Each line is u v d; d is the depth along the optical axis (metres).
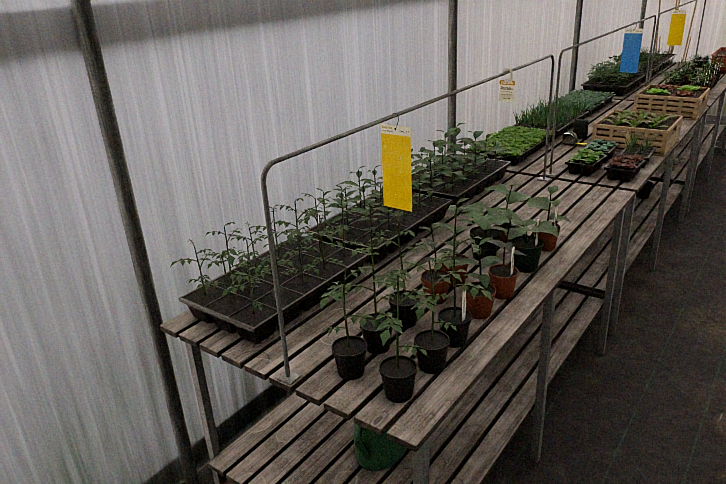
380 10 2.599
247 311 1.680
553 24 4.248
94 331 1.799
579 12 4.538
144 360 1.972
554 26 4.272
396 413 1.373
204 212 2.044
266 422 2.156
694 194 4.628
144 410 2.016
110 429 1.920
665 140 2.946
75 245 1.692
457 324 1.550
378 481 1.884
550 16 4.172
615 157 2.812
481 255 2.032
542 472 2.210
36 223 1.590
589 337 2.974
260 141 2.186
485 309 1.696
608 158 2.962
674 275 3.494
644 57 4.782
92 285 1.761
